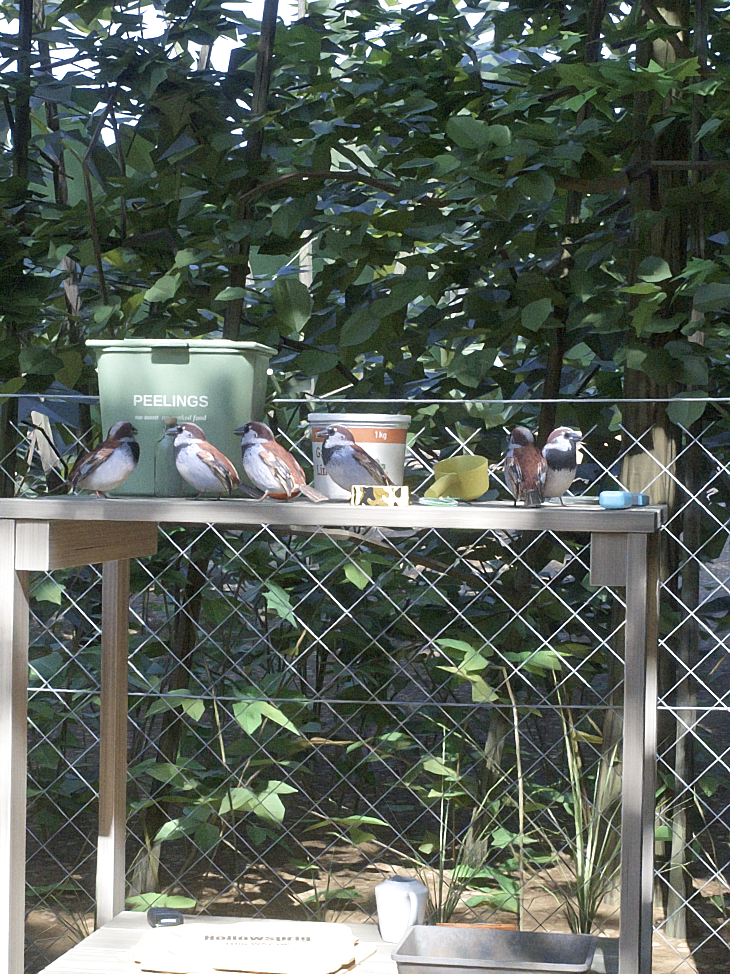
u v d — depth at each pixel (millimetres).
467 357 3549
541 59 4649
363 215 3591
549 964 2435
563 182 3783
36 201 4436
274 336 4000
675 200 3825
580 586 4254
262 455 2489
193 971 2577
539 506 2574
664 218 4124
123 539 2776
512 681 4152
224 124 3627
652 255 4125
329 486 2776
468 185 3337
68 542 2544
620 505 2482
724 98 3695
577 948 2589
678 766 3840
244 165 3894
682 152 4147
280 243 3907
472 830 4176
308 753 5127
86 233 4126
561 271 4102
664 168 3821
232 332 3959
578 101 3384
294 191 3881
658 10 4148
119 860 2930
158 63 3488
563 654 4005
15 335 4449
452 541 4477
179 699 3713
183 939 2694
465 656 3919
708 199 3882
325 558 4964
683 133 4149
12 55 4166
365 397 3866
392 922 2768
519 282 3706
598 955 2728
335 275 3929
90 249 3900
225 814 4073
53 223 3522
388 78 4837
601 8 4072
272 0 3917
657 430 4107
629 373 4141
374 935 2817
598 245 3748
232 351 2731
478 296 3792
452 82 4885
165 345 2719
